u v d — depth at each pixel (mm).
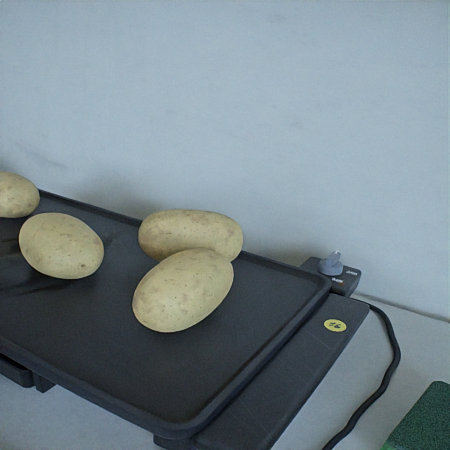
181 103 599
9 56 711
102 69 636
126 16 584
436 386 375
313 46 493
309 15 480
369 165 519
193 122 603
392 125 489
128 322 396
